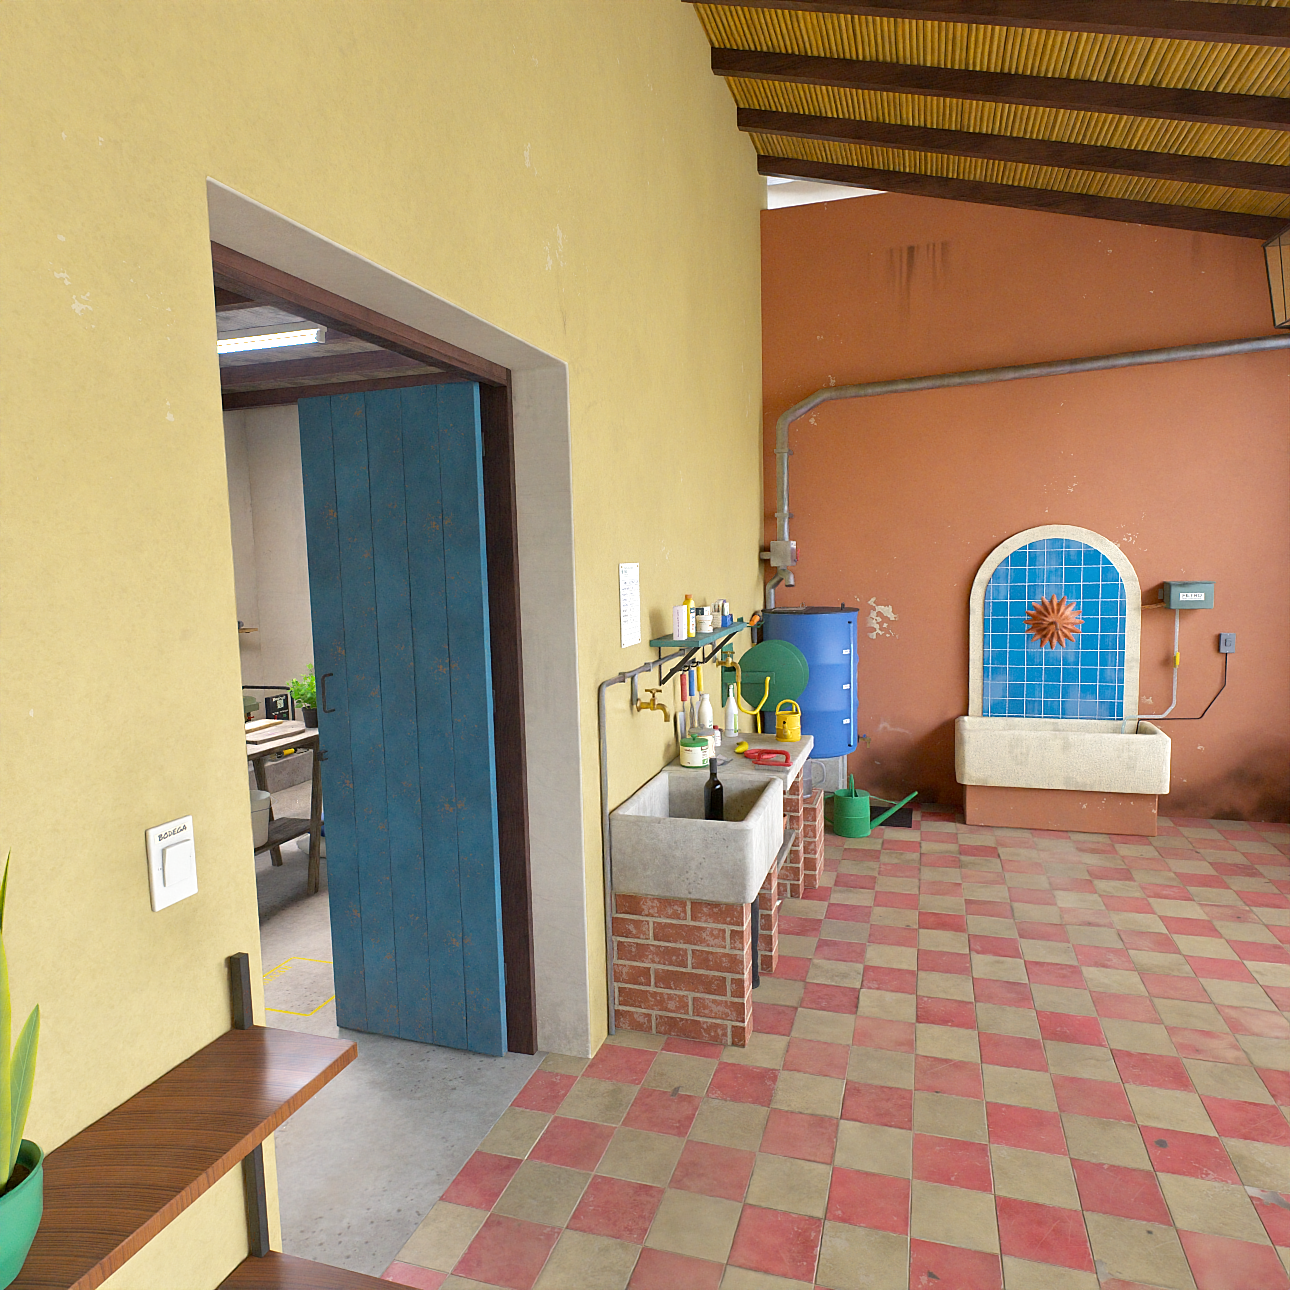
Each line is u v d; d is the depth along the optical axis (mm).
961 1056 2832
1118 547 5202
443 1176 2338
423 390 2718
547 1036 2912
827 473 5662
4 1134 858
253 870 1423
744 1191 2255
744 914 2872
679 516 3844
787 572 5457
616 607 3073
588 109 2792
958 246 5297
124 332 1188
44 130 1079
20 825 1055
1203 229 4868
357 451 2820
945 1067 2774
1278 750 5061
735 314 4927
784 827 4041
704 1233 2119
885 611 5640
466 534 2718
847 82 4176
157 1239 1248
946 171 5147
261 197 1430
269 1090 1207
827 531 5699
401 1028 2996
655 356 3492
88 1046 1143
